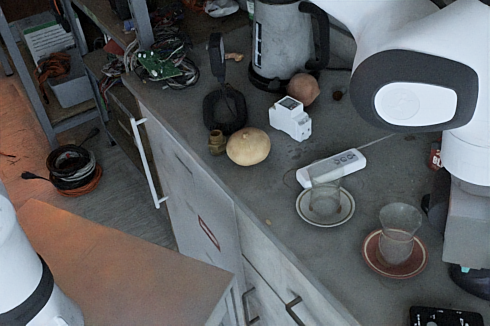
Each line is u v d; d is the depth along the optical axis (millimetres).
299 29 1142
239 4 1679
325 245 873
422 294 788
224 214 1150
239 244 1156
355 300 790
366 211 922
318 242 879
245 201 966
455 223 516
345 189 967
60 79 2505
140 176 2389
